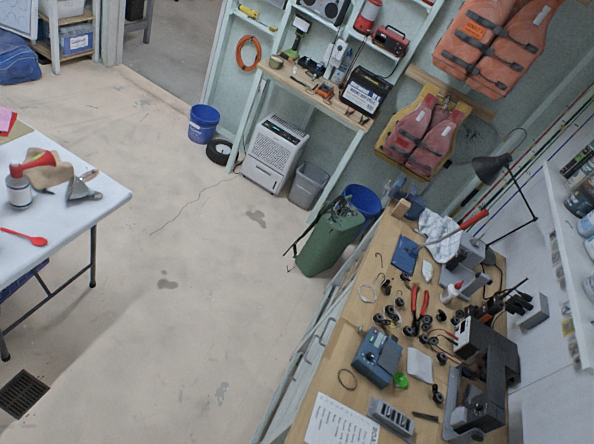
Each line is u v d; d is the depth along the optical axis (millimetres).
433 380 1267
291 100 2891
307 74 2524
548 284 1496
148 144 2859
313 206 3082
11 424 1499
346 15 2423
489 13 1815
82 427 1576
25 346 1694
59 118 2702
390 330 1342
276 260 2561
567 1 1969
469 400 1120
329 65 2546
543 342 1336
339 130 2867
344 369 1169
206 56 4112
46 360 1688
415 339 1356
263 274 2444
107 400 1672
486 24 1838
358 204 2970
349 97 2420
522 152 2445
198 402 1802
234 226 2627
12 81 2727
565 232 1218
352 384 1149
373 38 2270
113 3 2985
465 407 1124
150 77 3458
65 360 1715
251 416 1846
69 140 2598
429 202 2892
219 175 2918
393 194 1828
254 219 2742
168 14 4460
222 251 2446
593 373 829
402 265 1582
